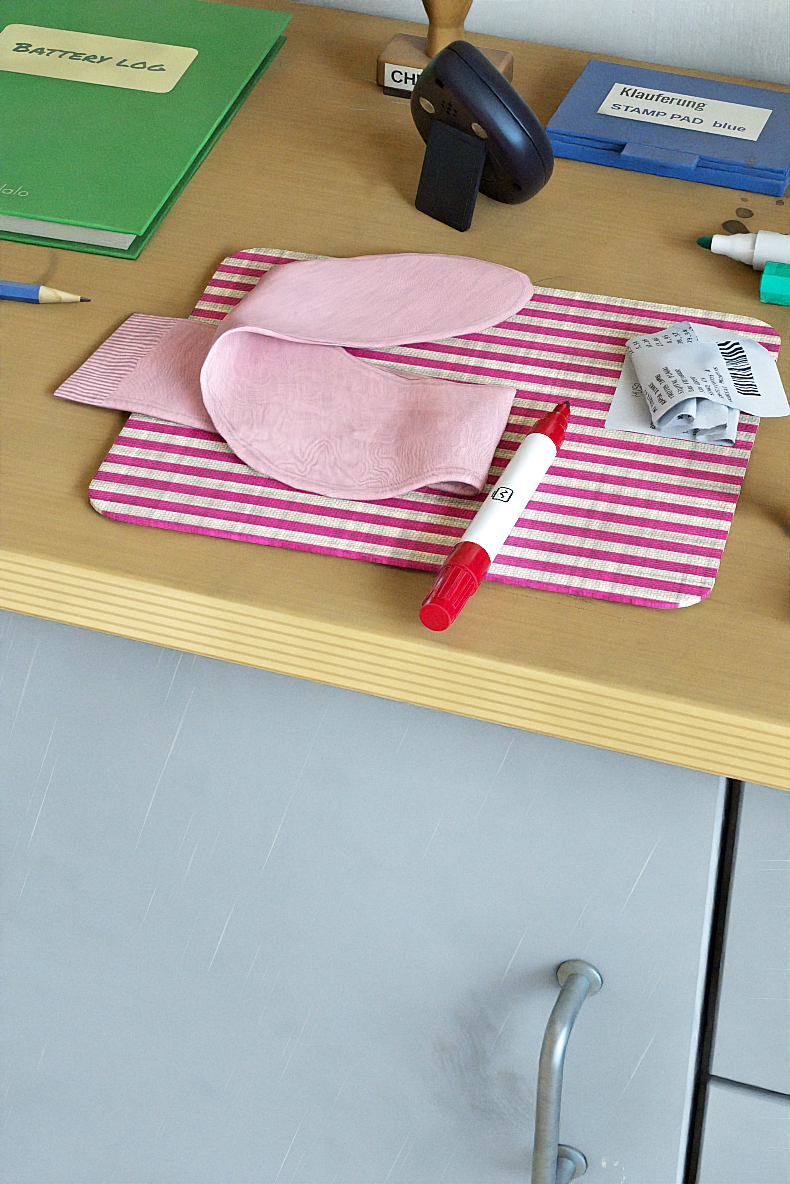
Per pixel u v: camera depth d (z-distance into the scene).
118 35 1.342
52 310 1.177
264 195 1.255
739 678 0.996
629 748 1.003
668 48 1.362
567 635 1.013
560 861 1.071
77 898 1.165
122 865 1.146
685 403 1.107
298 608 1.023
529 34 1.381
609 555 1.045
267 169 1.273
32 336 1.161
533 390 1.130
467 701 1.015
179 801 1.117
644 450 1.098
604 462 1.092
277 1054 1.177
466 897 1.096
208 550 1.049
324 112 1.316
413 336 1.155
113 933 1.169
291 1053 1.174
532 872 1.078
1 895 1.179
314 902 1.123
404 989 1.133
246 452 1.086
